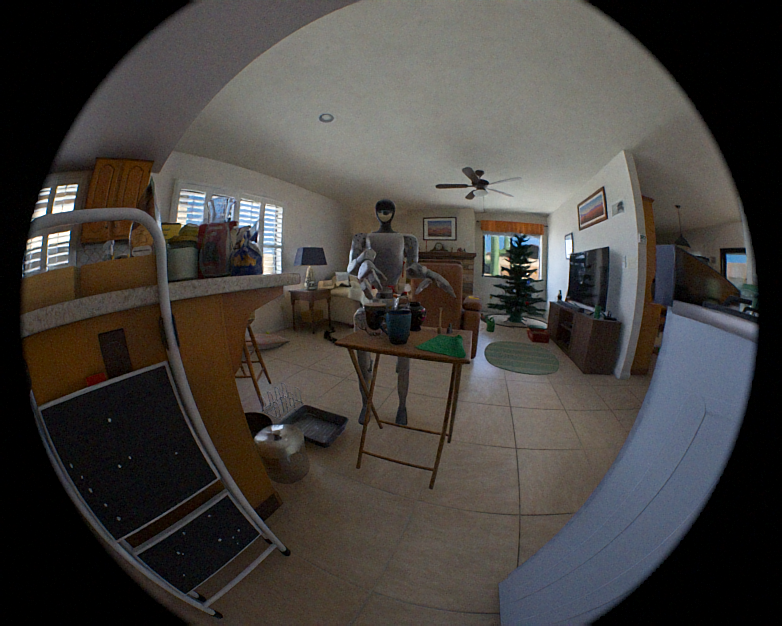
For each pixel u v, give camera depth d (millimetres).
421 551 490
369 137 1979
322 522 602
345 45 691
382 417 1370
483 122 1515
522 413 1301
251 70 712
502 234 4777
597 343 1627
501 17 320
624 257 1445
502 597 218
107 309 185
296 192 3285
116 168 592
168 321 305
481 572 359
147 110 393
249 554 367
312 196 3668
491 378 1871
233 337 540
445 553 470
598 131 977
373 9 398
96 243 710
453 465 936
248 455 548
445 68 901
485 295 5175
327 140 1978
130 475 141
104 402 150
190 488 255
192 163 1538
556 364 2025
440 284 1063
